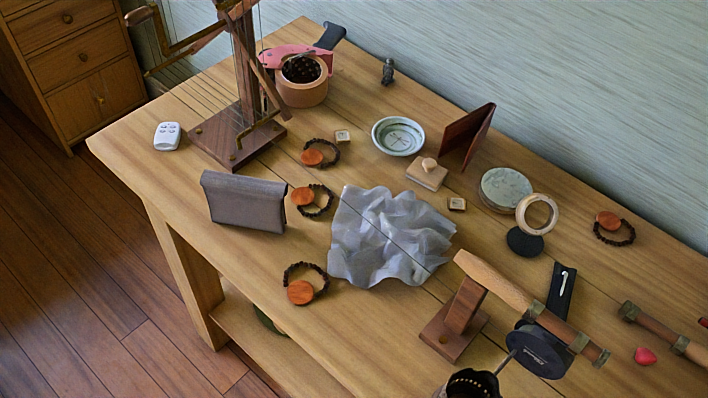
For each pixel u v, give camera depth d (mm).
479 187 904
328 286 780
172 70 1935
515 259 831
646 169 867
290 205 872
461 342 727
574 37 820
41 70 1733
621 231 874
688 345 729
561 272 817
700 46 703
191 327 1644
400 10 1030
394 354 729
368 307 769
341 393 1308
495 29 909
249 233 835
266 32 1384
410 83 1070
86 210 1887
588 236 865
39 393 1499
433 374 714
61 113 1884
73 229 1836
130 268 1756
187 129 963
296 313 758
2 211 1865
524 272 817
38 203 1894
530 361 647
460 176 928
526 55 897
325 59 1042
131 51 1960
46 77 1761
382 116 1009
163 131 937
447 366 722
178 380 1544
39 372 1535
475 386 682
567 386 713
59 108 1866
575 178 939
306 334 740
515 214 809
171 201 865
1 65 1899
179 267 1217
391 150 943
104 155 917
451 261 823
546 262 830
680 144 802
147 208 1090
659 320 779
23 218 1852
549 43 855
